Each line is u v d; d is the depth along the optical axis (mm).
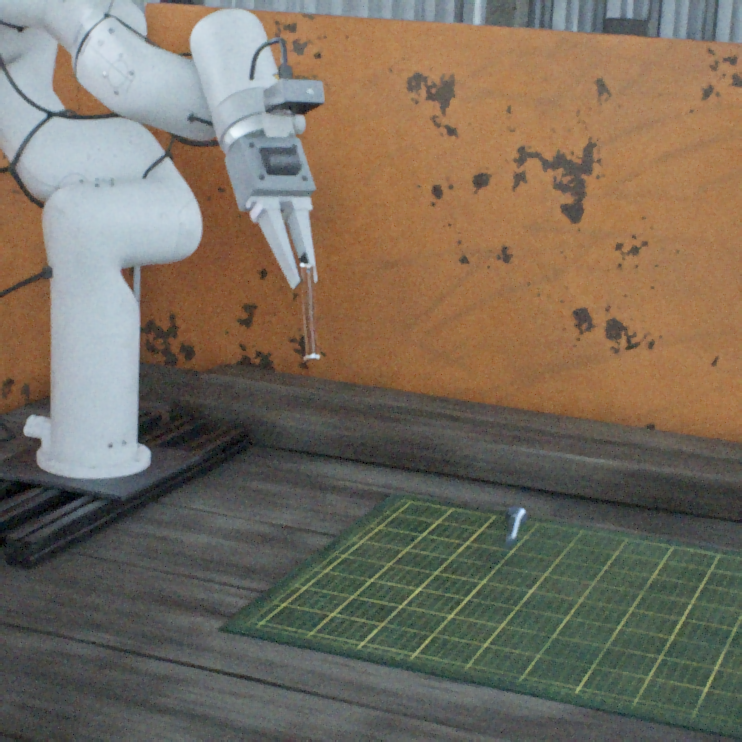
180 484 1913
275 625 1533
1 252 2128
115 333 1799
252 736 1321
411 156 2252
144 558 1689
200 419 2084
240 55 1609
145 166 1870
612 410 2218
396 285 2299
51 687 1388
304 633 1518
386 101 2249
